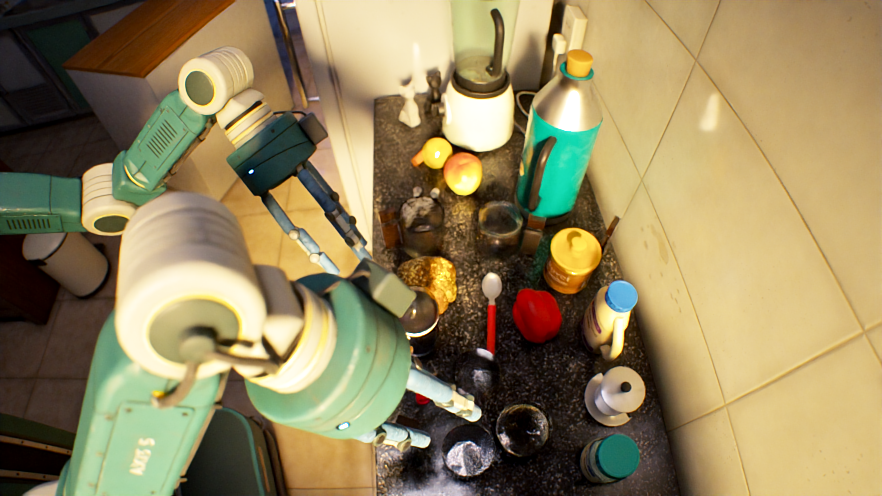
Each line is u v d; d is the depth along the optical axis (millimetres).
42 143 2424
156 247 165
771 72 377
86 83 1546
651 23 603
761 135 410
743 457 458
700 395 567
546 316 689
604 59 801
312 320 233
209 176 1908
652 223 697
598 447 564
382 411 264
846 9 278
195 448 243
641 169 716
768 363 422
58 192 516
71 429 1408
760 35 381
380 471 626
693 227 574
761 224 429
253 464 1146
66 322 1673
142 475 218
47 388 1497
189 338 162
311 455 1400
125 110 1620
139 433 199
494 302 765
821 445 336
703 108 514
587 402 667
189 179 1934
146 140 498
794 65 343
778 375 405
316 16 939
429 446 646
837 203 317
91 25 1976
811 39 317
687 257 596
